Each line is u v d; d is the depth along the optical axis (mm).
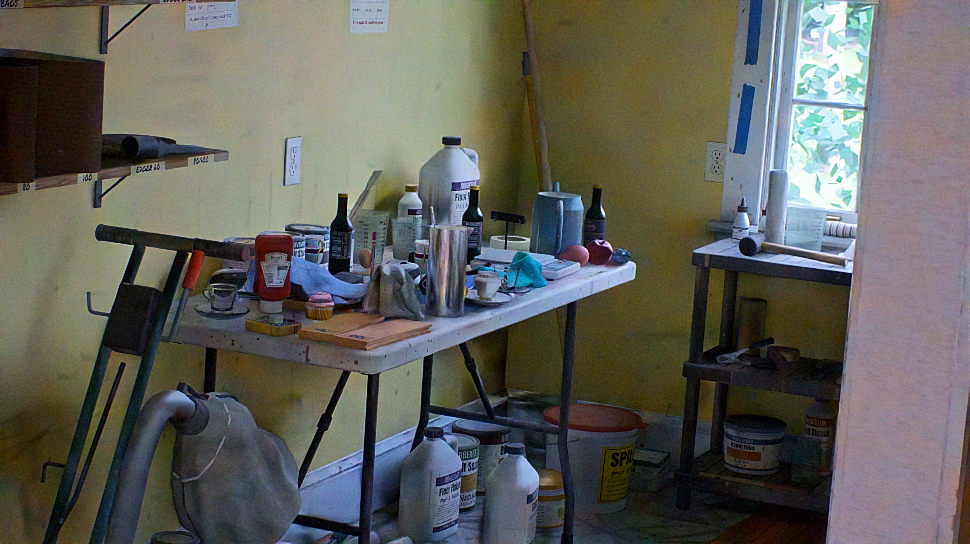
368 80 5569
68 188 4414
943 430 1890
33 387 4392
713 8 6237
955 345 1874
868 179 1892
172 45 4701
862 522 1931
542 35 6466
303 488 5474
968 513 1911
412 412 6076
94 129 3915
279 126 5177
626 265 5660
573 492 5676
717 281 6337
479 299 4992
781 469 6195
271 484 4215
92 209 4503
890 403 1907
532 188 6542
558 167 6498
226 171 4979
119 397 4690
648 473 6272
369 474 4620
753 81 6195
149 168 4128
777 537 5904
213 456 4070
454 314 4799
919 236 1878
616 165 6421
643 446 6473
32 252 4329
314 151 5353
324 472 5593
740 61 6203
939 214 1868
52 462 4211
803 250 5919
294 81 5215
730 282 6236
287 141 5213
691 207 6341
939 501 1896
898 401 1904
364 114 5573
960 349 1869
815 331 6233
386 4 5600
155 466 4862
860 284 1905
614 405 6520
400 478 5651
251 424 4146
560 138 6484
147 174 4677
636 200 6409
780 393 6300
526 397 6612
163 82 4687
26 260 4314
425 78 5874
